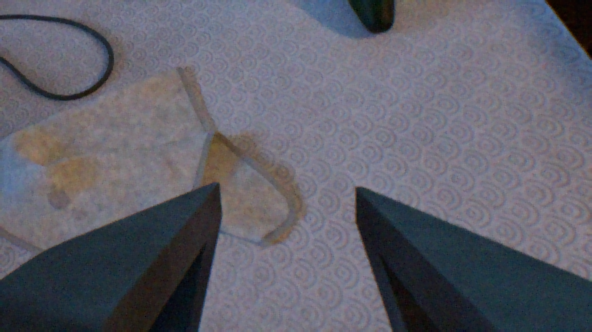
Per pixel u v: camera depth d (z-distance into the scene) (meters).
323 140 0.392
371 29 0.434
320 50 0.449
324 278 0.328
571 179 0.329
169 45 0.500
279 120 0.413
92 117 0.460
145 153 0.407
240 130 0.416
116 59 0.506
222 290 0.339
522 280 0.072
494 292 0.070
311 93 0.422
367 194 0.117
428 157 0.362
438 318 0.079
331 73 0.430
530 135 0.354
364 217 0.118
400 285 0.102
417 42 0.428
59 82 0.506
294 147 0.394
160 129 0.435
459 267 0.078
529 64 0.389
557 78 0.376
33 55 0.542
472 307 0.067
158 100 0.455
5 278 0.081
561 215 0.317
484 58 0.402
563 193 0.325
